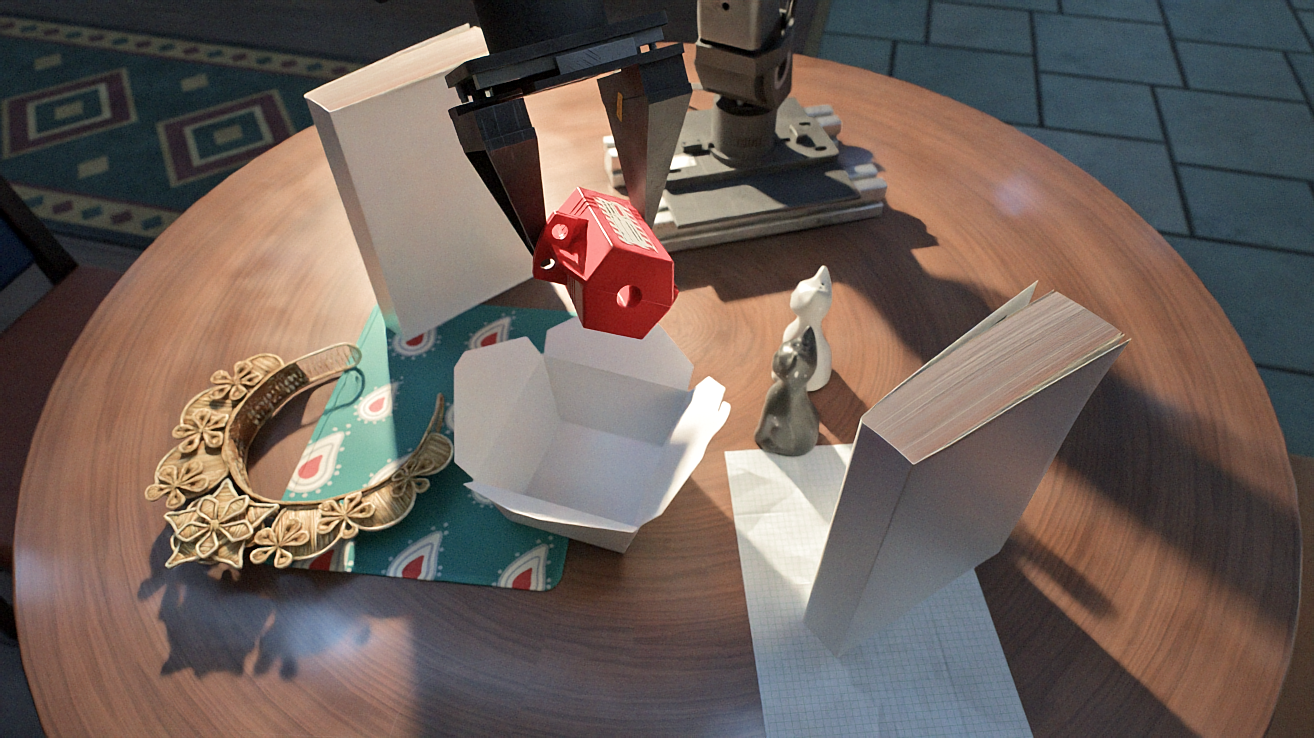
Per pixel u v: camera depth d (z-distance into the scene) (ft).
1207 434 2.211
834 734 1.703
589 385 2.128
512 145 1.257
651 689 1.766
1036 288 2.590
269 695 1.761
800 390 2.017
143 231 6.606
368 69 2.013
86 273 3.989
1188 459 2.157
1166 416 2.252
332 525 1.910
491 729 1.713
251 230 2.791
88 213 6.761
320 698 1.756
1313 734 2.561
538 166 1.314
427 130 2.075
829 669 1.793
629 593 1.913
